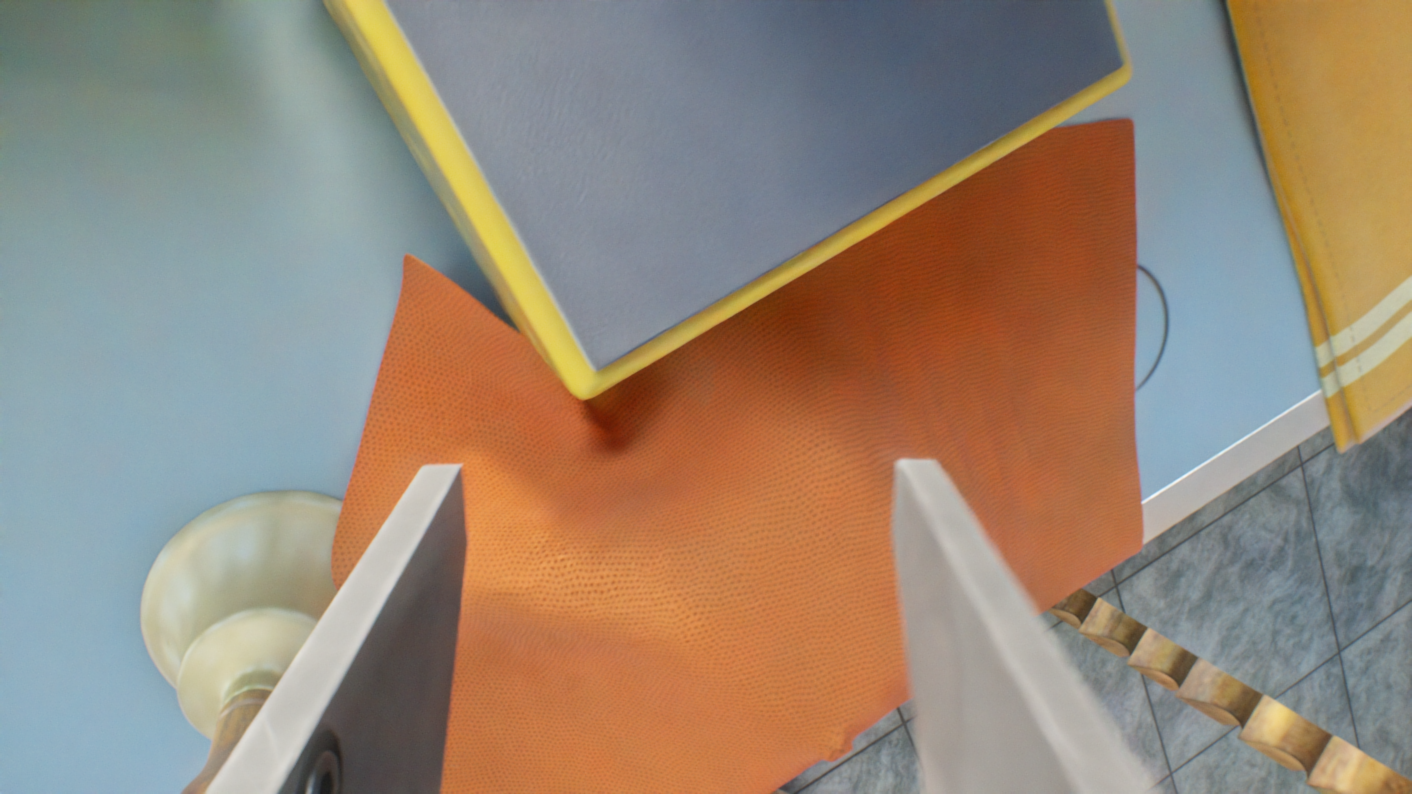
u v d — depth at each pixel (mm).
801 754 312
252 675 252
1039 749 66
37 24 259
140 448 288
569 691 327
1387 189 450
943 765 91
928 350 367
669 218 191
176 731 308
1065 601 899
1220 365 440
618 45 180
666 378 334
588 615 284
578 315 188
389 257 303
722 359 318
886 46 200
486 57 172
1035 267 390
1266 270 438
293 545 292
